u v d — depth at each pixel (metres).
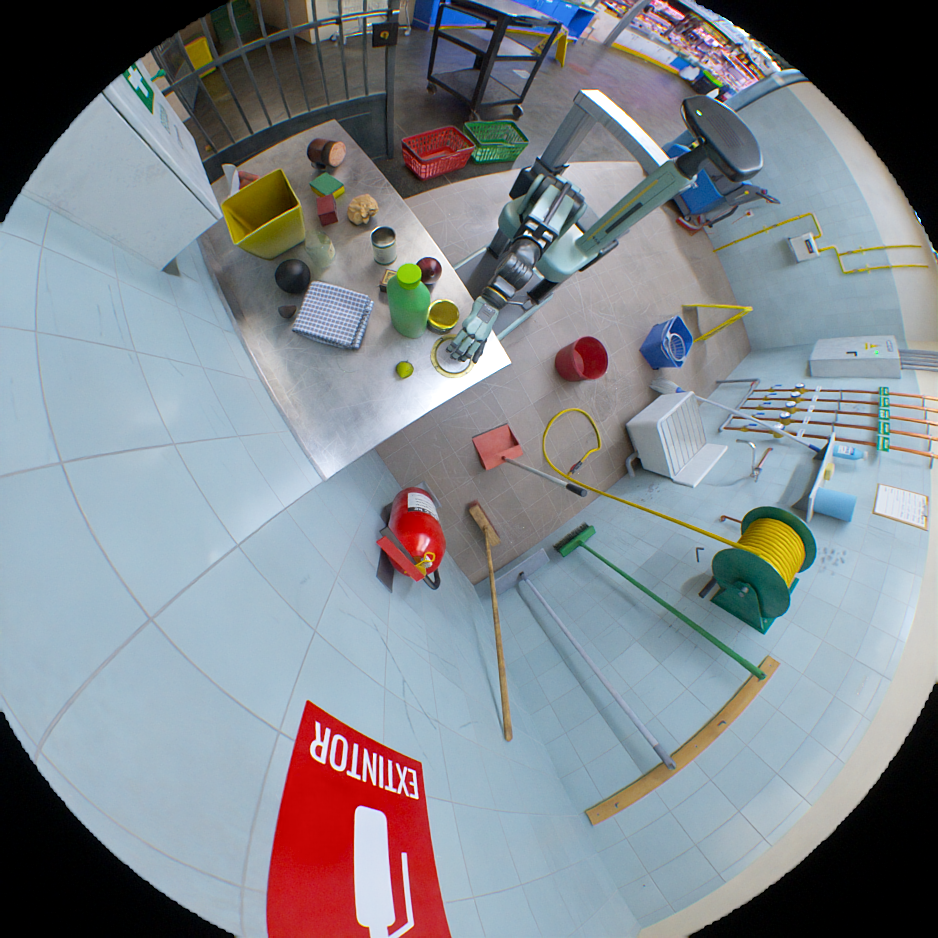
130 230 0.140
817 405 0.960
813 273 0.957
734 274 1.824
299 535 0.400
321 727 0.187
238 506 0.294
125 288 0.169
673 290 1.795
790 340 1.609
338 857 0.072
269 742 0.132
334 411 0.669
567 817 0.359
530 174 0.656
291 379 0.630
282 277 0.515
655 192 0.394
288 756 0.135
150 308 0.224
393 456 1.596
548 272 0.788
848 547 0.417
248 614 0.214
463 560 1.797
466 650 0.784
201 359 0.336
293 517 0.413
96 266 0.108
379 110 0.752
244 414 0.415
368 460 1.232
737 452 1.301
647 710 0.608
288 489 0.446
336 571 0.441
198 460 0.256
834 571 0.427
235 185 0.388
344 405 0.672
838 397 0.822
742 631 0.596
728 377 2.079
